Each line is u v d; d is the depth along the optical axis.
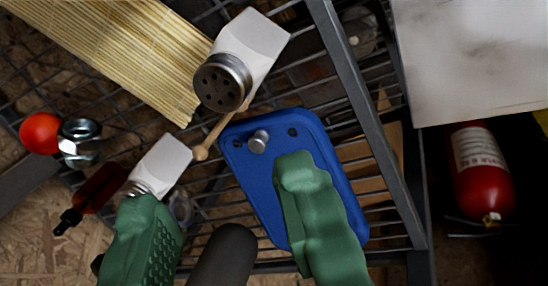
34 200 0.516
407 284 0.391
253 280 0.923
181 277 0.638
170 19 0.308
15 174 0.460
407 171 0.542
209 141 0.271
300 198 0.122
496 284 1.083
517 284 1.055
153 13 0.307
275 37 0.275
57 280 0.517
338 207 0.117
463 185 0.927
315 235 0.109
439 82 0.287
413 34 0.269
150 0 0.303
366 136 0.339
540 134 0.865
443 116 0.304
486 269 1.134
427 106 0.303
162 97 0.367
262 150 0.337
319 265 0.101
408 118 0.659
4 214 0.439
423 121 0.313
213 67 0.223
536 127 0.890
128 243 0.127
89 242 0.571
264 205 0.419
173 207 0.404
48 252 0.515
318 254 0.104
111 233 0.608
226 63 0.224
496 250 1.169
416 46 0.274
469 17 0.252
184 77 0.342
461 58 0.270
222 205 0.469
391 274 1.288
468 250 1.217
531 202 1.249
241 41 0.244
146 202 0.132
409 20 0.264
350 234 0.107
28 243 0.496
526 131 1.063
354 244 0.104
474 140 1.020
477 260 1.173
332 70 0.674
